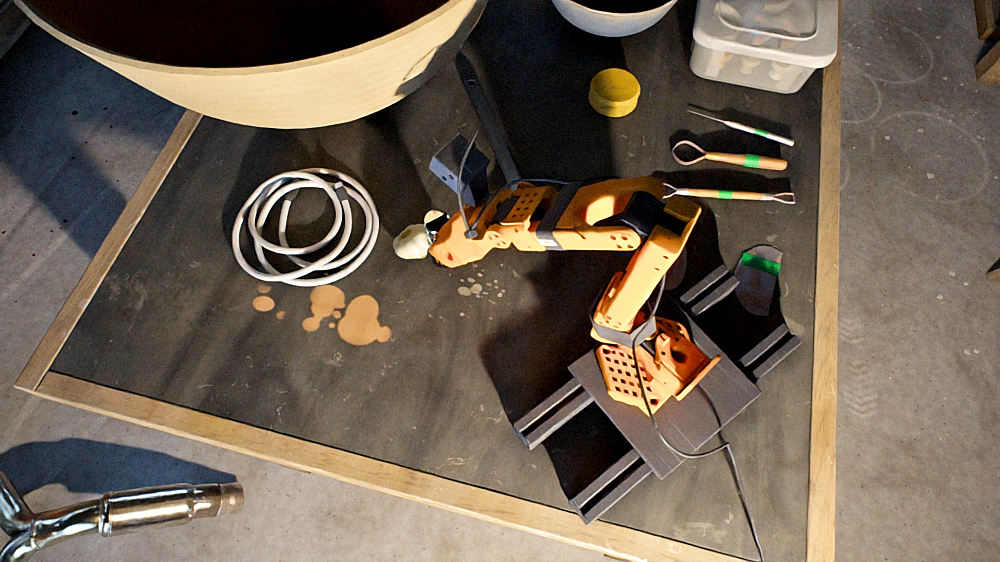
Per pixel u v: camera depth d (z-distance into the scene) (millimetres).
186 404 663
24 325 1521
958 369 1491
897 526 1331
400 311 713
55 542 1134
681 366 573
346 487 1358
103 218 1660
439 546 1306
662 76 879
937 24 2016
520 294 724
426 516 1332
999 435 1420
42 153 1754
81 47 512
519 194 550
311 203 778
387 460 639
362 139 824
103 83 1873
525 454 642
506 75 877
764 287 730
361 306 714
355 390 671
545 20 927
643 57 895
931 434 1420
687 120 843
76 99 1844
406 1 836
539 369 684
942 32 1999
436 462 638
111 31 658
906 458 1396
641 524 613
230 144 818
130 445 1394
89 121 1807
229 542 1306
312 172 792
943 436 1418
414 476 631
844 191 1719
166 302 716
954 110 1853
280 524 1323
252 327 703
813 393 673
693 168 807
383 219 769
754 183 798
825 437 652
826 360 690
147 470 1370
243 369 681
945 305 1566
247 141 821
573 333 703
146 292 721
